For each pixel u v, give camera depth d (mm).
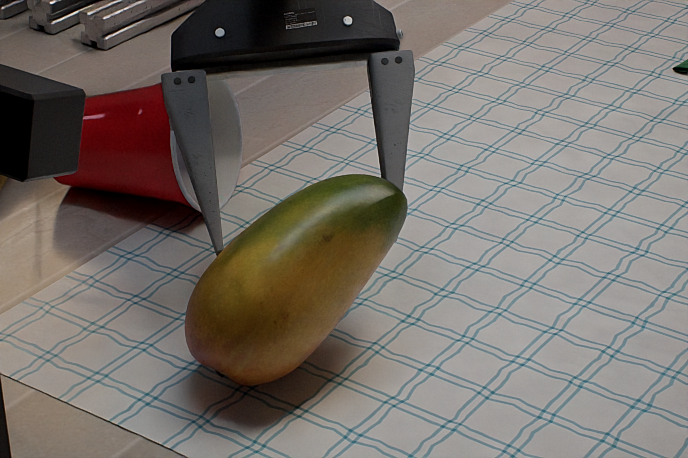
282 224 861
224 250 878
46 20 1359
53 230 1059
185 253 1029
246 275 845
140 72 1291
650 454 839
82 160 1066
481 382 898
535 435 854
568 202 1088
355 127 1195
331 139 1177
